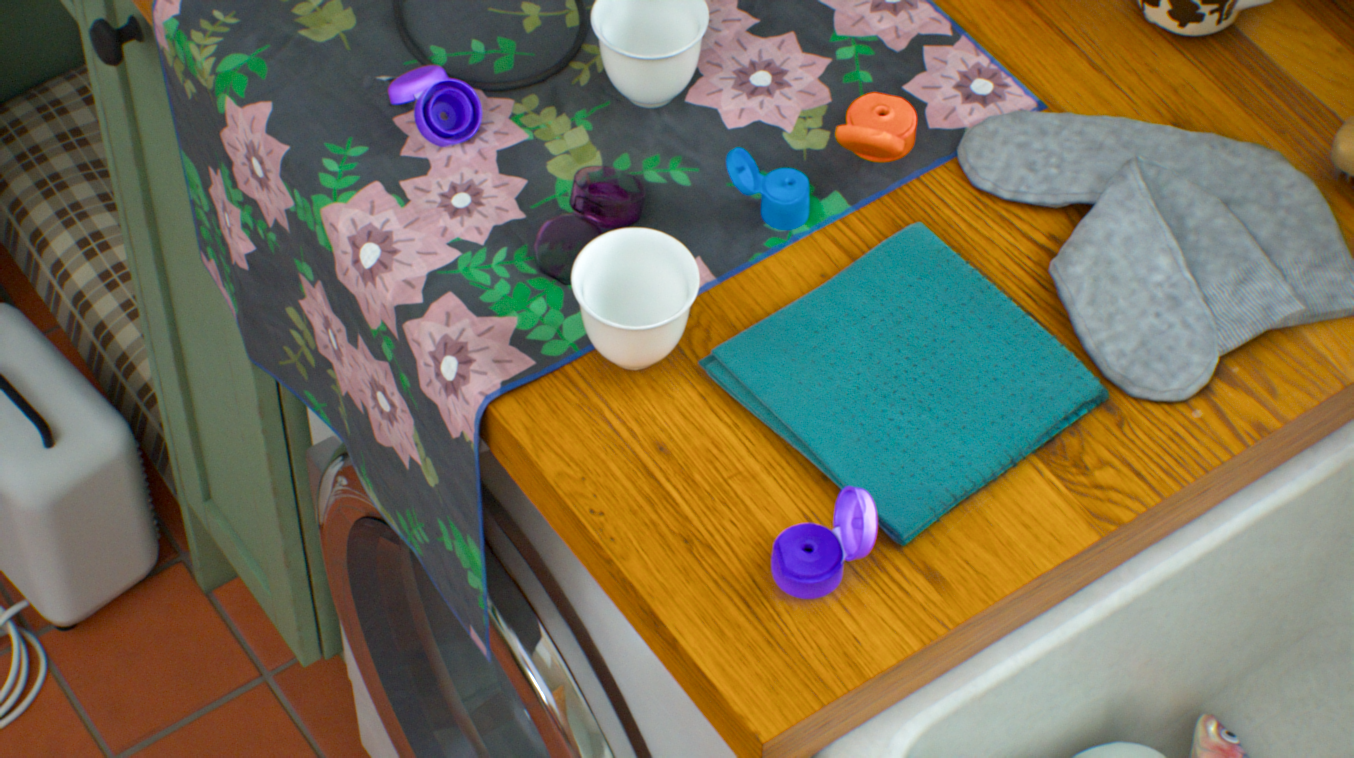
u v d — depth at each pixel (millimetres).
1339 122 1714
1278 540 1617
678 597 1500
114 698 2550
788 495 1541
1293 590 1677
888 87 1734
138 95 2074
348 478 1953
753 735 1447
